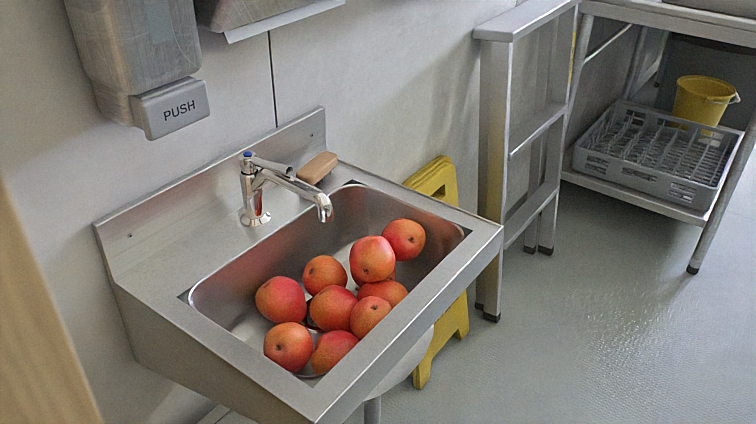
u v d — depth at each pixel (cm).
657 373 171.0
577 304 193.7
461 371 170.2
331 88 106.5
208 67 82.3
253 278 90.9
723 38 164.5
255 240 89.6
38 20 61.9
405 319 76.7
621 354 176.6
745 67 248.9
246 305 91.7
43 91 65.0
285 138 99.4
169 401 101.5
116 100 66.8
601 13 180.9
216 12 67.6
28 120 64.8
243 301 90.8
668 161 229.6
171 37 64.8
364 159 124.4
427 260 101.4
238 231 91.3
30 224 69.4
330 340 81.4
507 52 140.0
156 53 64.1
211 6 67.4
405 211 99.5
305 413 64.8
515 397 163.2
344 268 104.3
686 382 168.6
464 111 156.4
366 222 106.5
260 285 92.9
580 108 250.1
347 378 68.8
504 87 144.8
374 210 104.0
